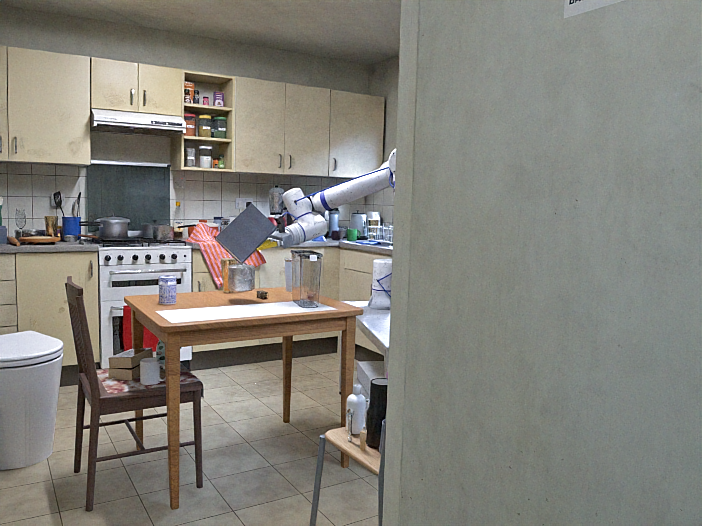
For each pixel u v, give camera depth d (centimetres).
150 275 386.7
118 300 381.6
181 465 267.9
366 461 175.5
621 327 84.0
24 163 384.5
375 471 170.3
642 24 79.5
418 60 124.4
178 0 363.1
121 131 409.1
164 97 404.8
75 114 376.2
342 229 510.7
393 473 144.6
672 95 76.2
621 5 82.2
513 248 102.2
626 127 82.3
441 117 118.3
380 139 502.8
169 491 230.4
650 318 80.0
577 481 91.3
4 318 344.1
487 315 108.3
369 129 495.9
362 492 248.5
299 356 460.3
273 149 451.9
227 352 428.1
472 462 112.8
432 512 124.3
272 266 433.6
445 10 116.1
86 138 381.2
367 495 246.0
